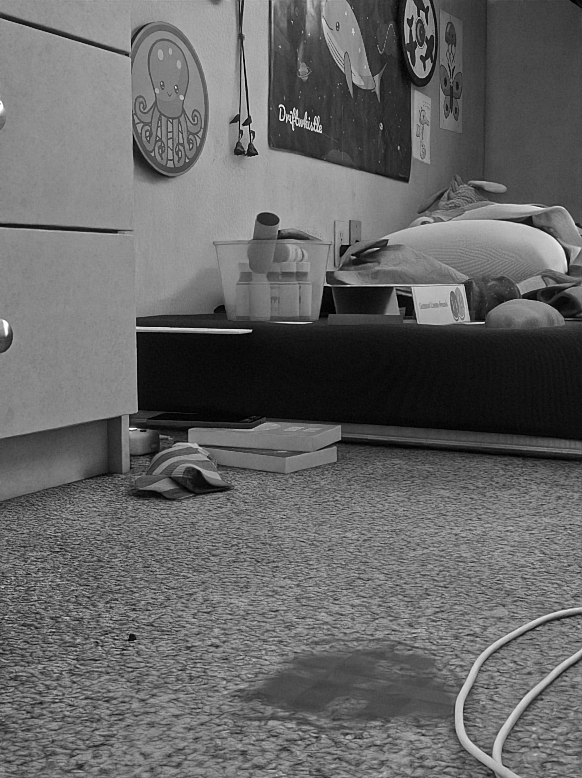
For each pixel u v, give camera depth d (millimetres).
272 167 2397
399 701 598
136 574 860
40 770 519
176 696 610
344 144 2727
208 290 2180
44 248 1124
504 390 1394
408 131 3103
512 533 993
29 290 1106
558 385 1357
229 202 2238
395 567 879
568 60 3616
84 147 1175
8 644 697
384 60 2927
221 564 889
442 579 843
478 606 774
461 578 846
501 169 3757
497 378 1394
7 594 807
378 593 807
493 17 3718
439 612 761
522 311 1518
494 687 622
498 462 1371
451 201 2933
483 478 1263
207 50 2134
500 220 2647
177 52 2003
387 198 3003
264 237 1783
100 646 693
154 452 1450
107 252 1220
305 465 1327
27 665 659
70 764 525
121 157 1235
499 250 2220
